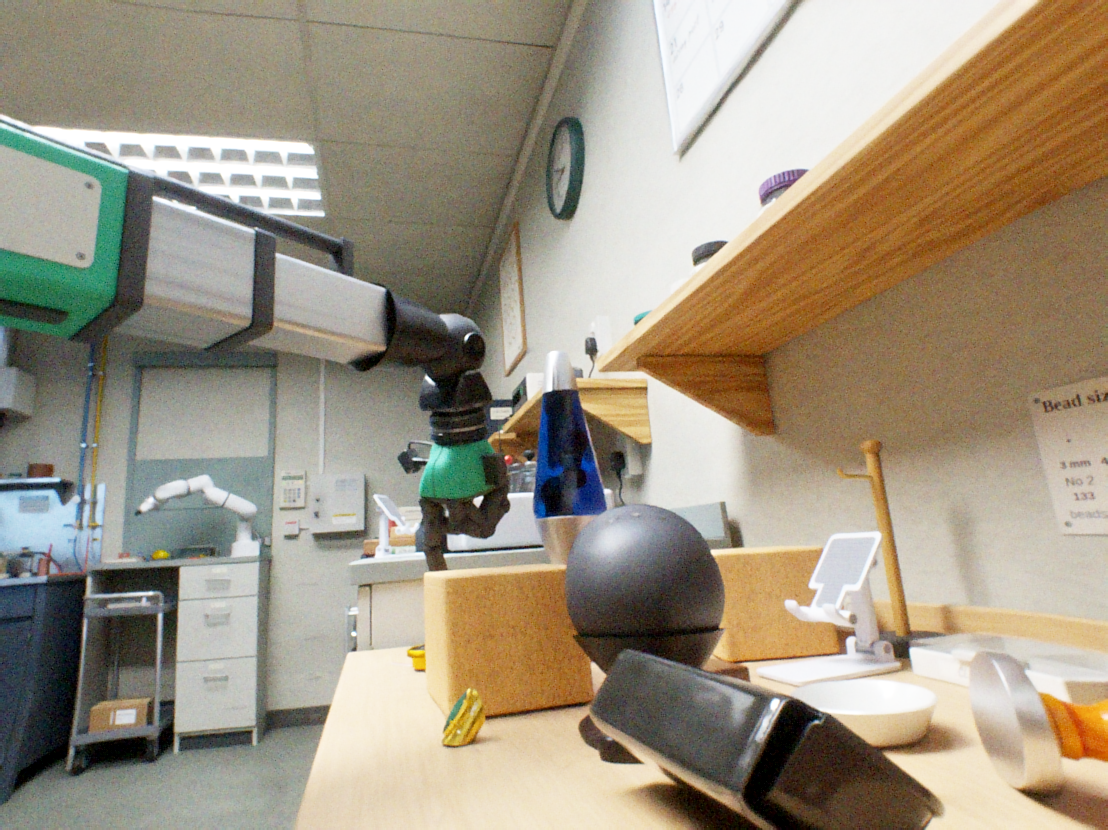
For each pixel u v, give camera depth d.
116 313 0.394
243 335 0.470
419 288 3.932
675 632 0.410
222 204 0.490
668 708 0.283
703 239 1.190
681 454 1.281
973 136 0.462
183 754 3.099
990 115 0.439
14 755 2.794
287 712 3.551
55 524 3.523
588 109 1.827
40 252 0.354
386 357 0.561
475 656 0.499
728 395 0.977
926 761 0.340
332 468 3.937
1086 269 0.546
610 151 1.658
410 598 0.938
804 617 0.594
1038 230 0.583
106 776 2.860
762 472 1.015
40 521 3.510
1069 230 0.558
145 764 2.976
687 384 0.967
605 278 1.697
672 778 0.288
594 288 1.784
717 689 0.264
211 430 3.841
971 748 0.356
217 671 3.237
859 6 0.796
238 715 3.209
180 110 2.268
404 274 3.725
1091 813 0.297
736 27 1.051
